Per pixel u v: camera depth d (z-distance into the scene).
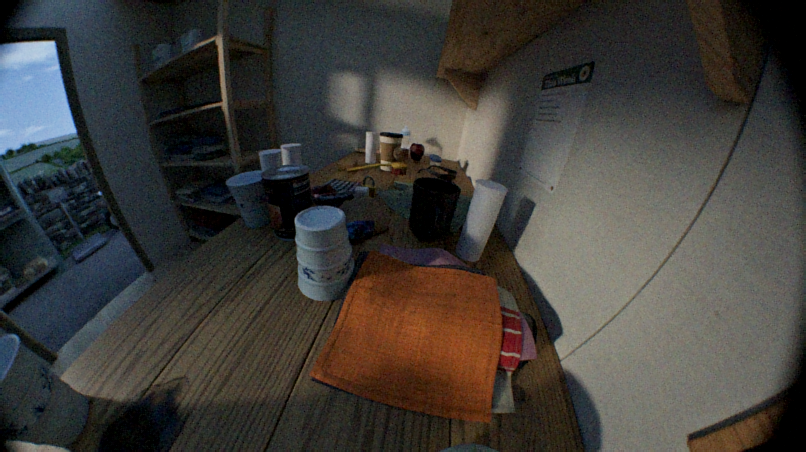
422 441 0.120
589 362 0.133
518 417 0.129
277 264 0.284
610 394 0.096
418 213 0.332
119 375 0.093
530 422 0.123
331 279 0.230
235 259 0.280
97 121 0.531
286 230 0.324
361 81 0.964
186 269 0.242
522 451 0.103
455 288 0.227
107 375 0.085
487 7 0.220
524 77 0.337
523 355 0.150
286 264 0.287
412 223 0.354
